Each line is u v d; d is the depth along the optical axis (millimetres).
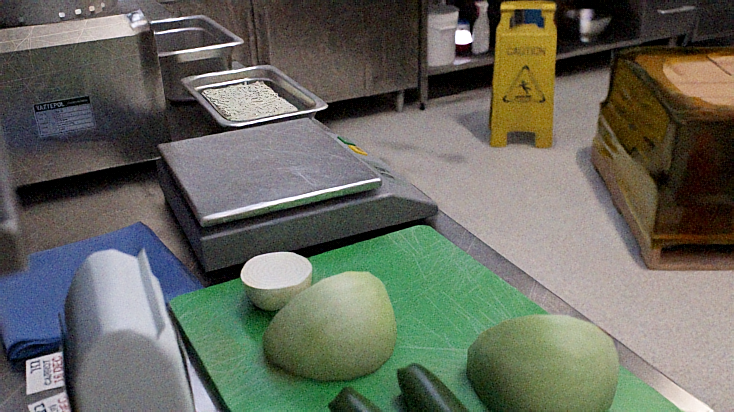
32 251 846
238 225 780
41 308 729
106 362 427
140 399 445
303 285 687
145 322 441
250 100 1154
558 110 3847
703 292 2324
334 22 3445
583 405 548
